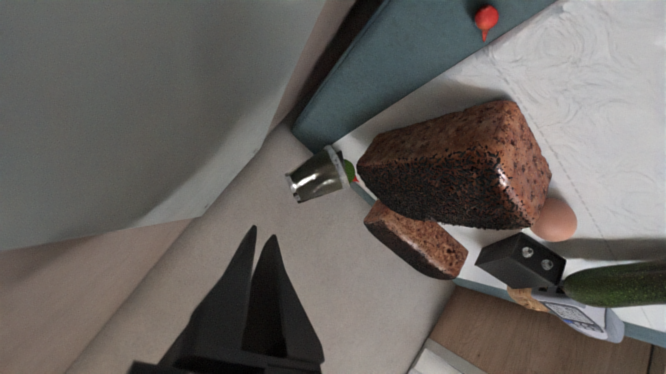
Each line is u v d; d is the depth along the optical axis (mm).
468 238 440
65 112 54
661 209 174
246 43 114
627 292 208
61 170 65
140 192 133
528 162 191
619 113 148
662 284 184
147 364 68
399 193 285
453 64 205
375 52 247
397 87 269
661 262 192
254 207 581
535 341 502
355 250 667
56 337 210
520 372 483
